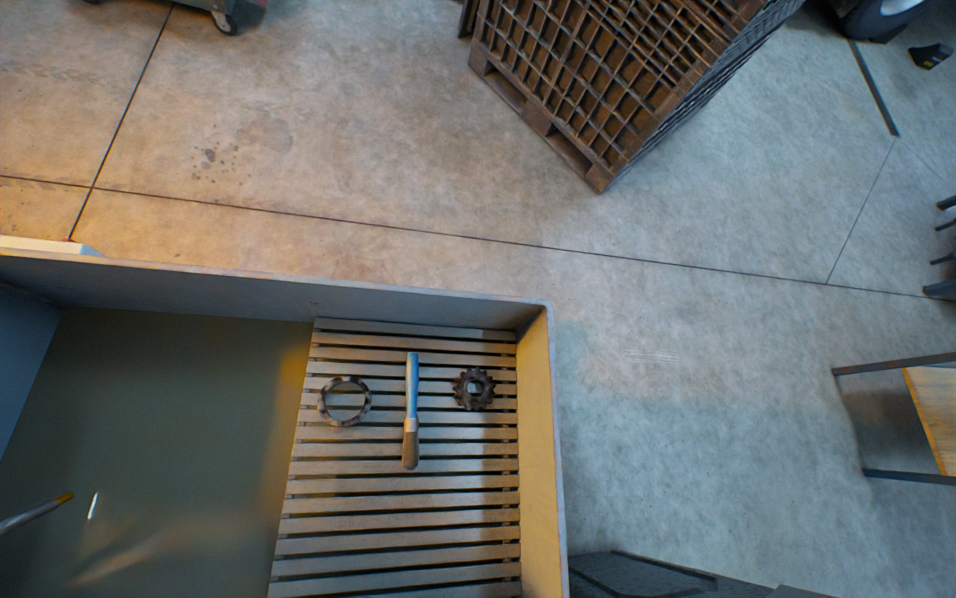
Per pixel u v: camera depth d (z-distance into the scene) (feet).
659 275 6.363
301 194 5.196
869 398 6.654
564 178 6.548
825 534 5.514
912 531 5.930
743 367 6.163
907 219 8.912
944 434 5.457
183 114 5.146
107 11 5.373
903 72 11.648
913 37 12.813
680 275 6.484
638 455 5.180
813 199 8.217
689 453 5.389
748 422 5.827
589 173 6.456
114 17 5.370
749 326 6.497
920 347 7.473
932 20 13.836
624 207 6.684
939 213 9.379
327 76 5.980
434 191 5.771
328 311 2.214
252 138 5.289
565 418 5.089
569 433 5.033
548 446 1.888
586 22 5.048
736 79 9.049
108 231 4.420
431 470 2.166
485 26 6.145
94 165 4.627
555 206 6.286
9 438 1.886
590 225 6.342
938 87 11.947
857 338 7.093
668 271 6.444
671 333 6.020
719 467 5.437
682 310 6.236
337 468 2.050
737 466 5.518
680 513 5.056
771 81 9.436
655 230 6.689
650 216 6.774
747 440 5.712
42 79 4.816
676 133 7.764
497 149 6.378
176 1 5.190
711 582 3.205
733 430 5.708
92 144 4.705
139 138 4.881
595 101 5.681
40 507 1.413
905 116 10.681
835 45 11.058
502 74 6.936
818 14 11.477
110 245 4.376
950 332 7.882
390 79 6.292
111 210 4.505
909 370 5.724
